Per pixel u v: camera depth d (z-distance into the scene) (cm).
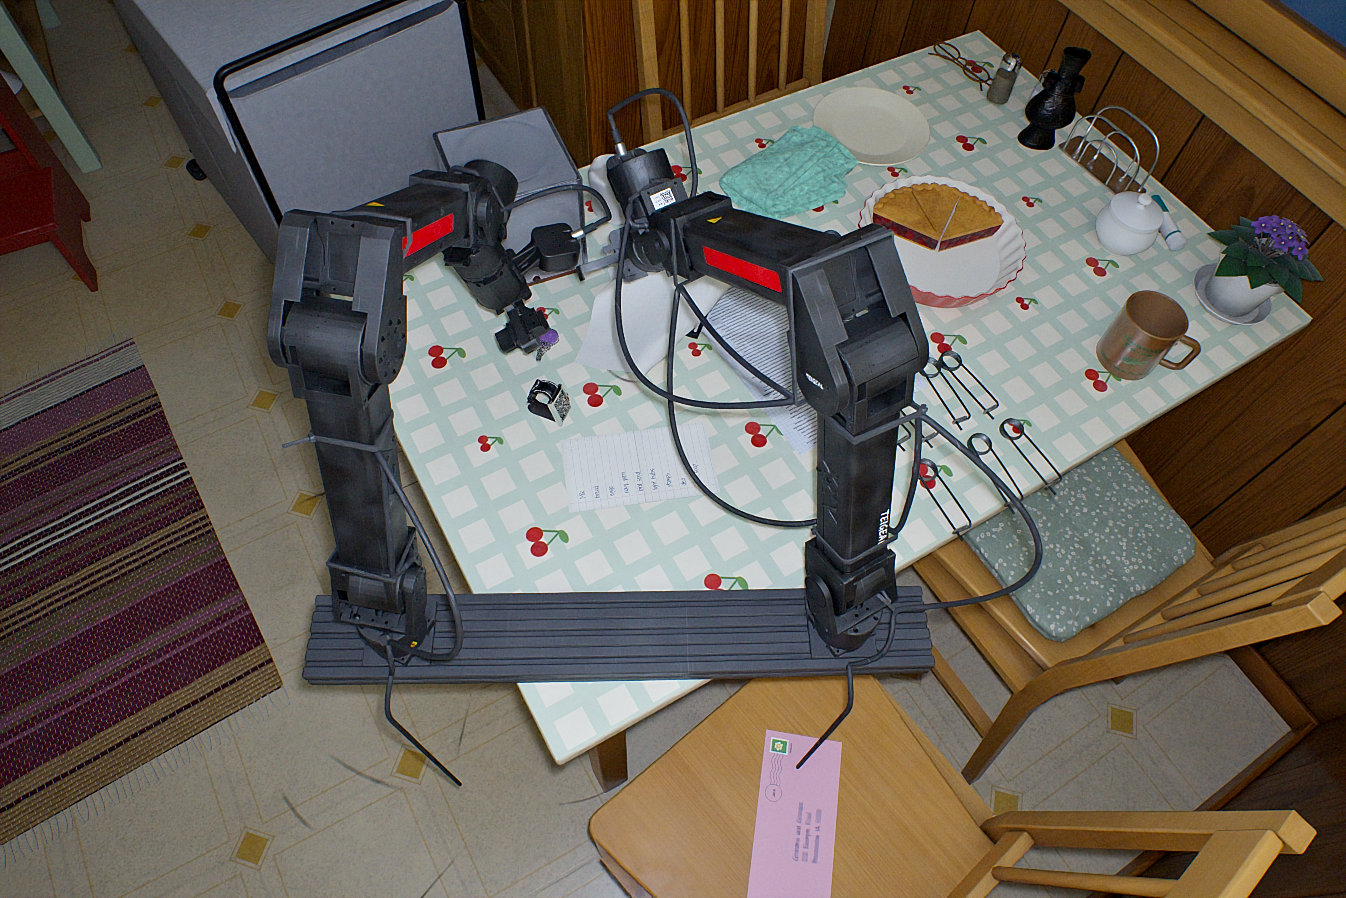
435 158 178.5
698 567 97.8
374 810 151.9
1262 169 126.2
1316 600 76.5
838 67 206.0
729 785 114.1
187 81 148.3
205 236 220.3
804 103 140.2
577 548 98.5
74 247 202.8
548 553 98.0
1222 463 155.7
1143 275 123.6
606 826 110.9
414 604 80.3
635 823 111.2
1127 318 107.6
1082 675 112.3
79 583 170.5
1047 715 164.9
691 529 100.2
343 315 62.0
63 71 253.9
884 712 119.8
